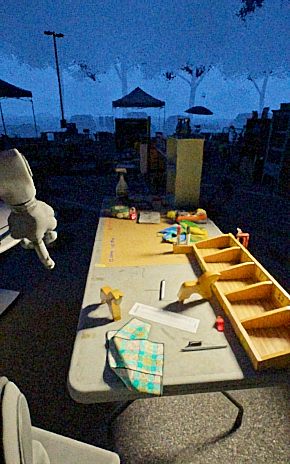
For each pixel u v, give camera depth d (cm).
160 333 85.2
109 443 120.2
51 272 253.9
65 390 143.5
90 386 68.0
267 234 339.2
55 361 160.7
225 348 79.6
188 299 101.4
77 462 39.4
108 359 75.4
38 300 214.7
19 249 297.6
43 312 201.5
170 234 150.1
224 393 116.9
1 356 163.7
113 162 408.2
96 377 70.4
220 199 483.8
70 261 273.6
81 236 331.2
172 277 115.3
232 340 82.5
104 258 130.5
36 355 164.7
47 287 231.3
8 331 183.1
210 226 169.6
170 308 96.5
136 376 68.2
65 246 305.3
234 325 85.5
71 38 2936.9
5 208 195.2
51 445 41.4
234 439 122.0
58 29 2615.7
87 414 131.9
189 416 131.3
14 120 2952.4
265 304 96.7
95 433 124.0
